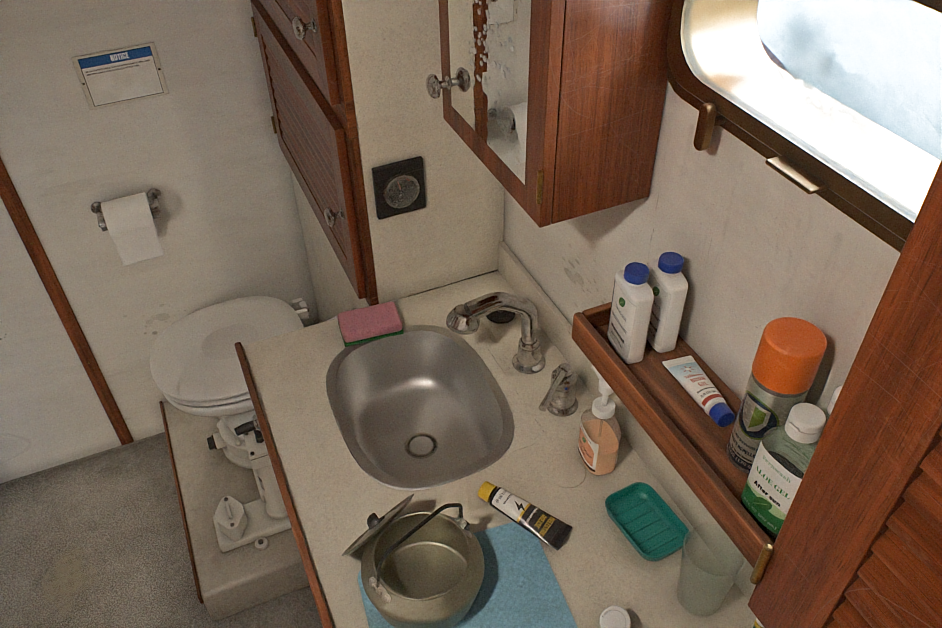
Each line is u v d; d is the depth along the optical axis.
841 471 0.460
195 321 2.032
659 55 0.881
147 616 1.971
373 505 1.181
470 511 1.167
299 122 1.595
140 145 1.843
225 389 1.856
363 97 1.237
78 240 1.927
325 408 1.327
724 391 0.965
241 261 2.147
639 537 1.123
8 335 2.010
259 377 1.386
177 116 1.835
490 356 1.405
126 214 1.811
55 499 2.243
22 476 2.307
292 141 1.752
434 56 1.241
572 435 1.266
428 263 1.501
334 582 1.090
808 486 0.493
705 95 0.826
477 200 1.453
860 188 0.672
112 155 1.832
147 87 1.765
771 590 0.565
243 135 1.927
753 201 0.835
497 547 1.116
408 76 1.245
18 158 1.754
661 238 1.020
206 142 1.901
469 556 1.013
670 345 1.009
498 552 1.110
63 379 2.156
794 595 0.540
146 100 1.785
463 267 1.542
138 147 1.844
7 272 1.906
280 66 1.613
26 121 1.713
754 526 0.788
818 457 0.476
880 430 0.423
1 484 2.288
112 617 1.972
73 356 2.124
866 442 0.435
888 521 0.441
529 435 1.269
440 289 1.546
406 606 0.977
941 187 0.347
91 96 1.731
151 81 1.761
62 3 1.602
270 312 2.048
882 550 0.452
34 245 1.884
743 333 0.916
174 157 1.893
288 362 1.411
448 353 1.462
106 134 1.797
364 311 1.463
